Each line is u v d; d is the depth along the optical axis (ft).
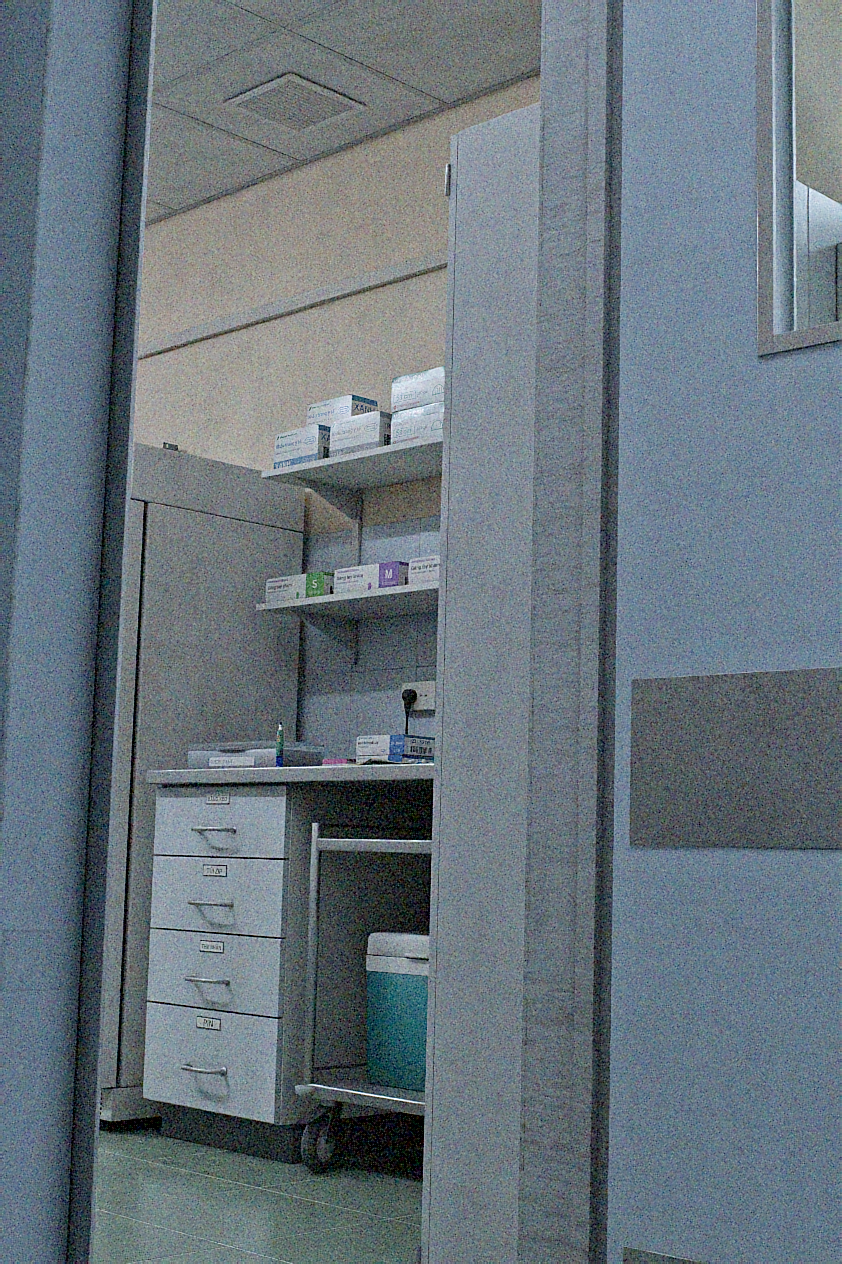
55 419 2.428
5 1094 2.293
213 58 14.718
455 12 13.796
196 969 13.725
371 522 15.669
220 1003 13.472
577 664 6.638
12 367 2.430
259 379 17.044
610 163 6.802
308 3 13.713
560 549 6.765
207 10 13.872
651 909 6.073
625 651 6.280
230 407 17.319
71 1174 2.350
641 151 6.497
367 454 14.431
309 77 15.034
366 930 13.689
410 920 14.041
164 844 14.195
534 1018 6.587
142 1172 12.451
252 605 15.587
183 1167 12.706
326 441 15.058
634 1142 6.006
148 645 14.738
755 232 6.107
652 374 6.343
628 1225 5.981
